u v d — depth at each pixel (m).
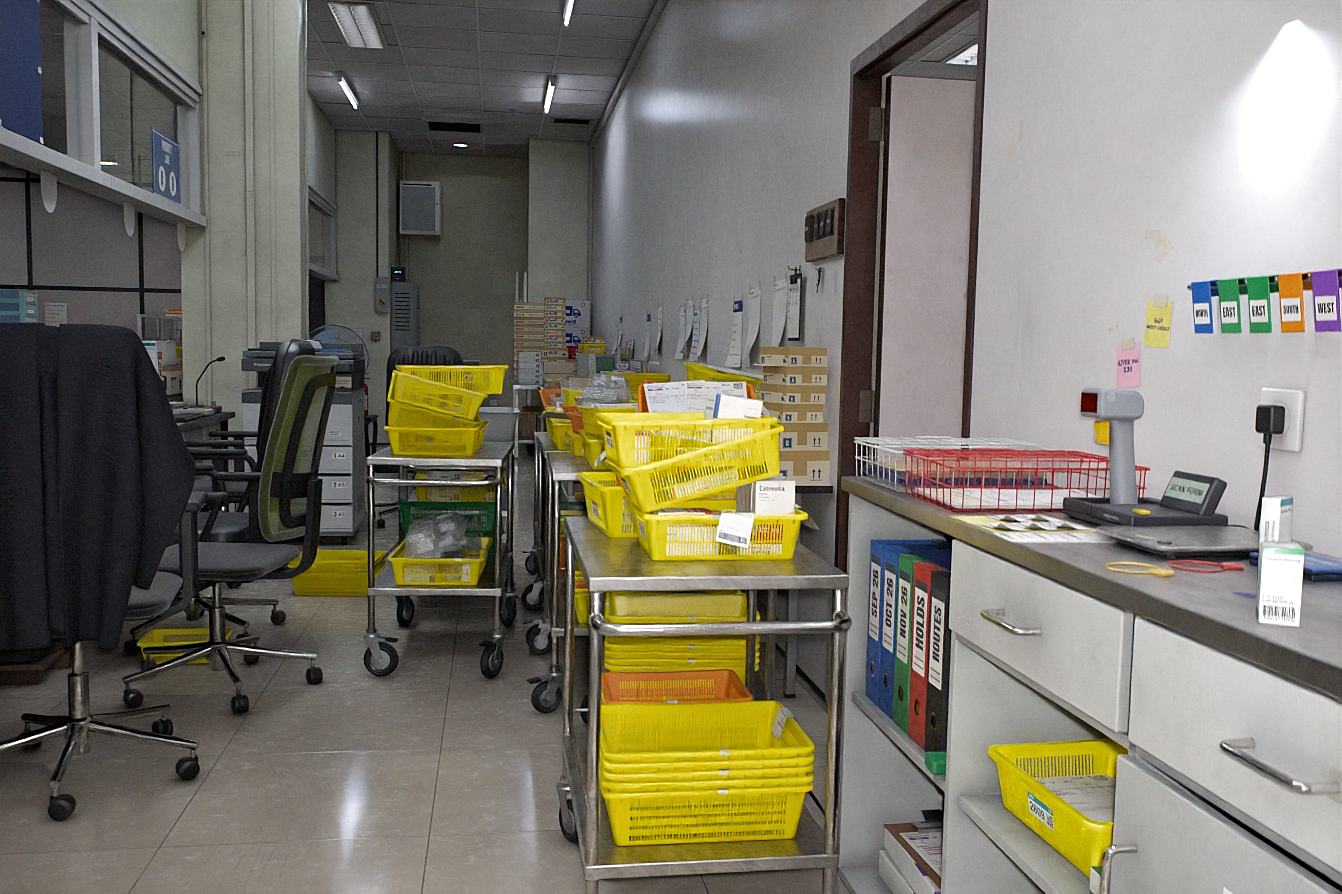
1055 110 2.293
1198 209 1.825
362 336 12.958
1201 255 1.816
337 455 6.504
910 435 3.656
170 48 6.285
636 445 2.162
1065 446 2.245
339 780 3.075
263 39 6.922
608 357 10.570
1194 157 1.836
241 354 7.065
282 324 7.085
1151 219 1.955
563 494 9.058
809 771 2.129
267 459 3.575
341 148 12.744
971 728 1.832
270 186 7.001
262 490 3.582
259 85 6.942
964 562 1.747
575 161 13.136
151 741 3.058
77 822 2.776
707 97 6.074
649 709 2.364
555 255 13.197
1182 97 1.869
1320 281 1.483
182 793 2.966
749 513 2.149
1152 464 1.948
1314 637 1.070
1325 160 1.546
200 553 3.773
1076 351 2.204
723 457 2.158
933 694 1.997
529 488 9.392
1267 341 1.660
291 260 7.060
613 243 10.860
